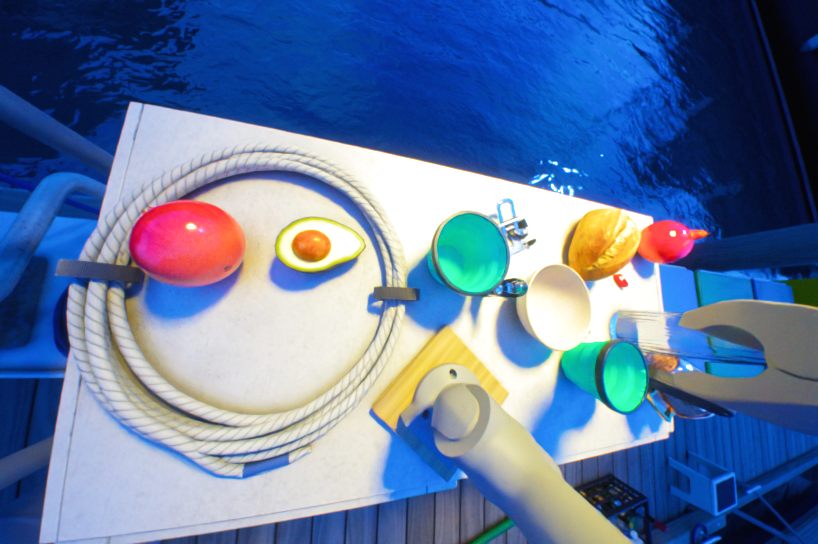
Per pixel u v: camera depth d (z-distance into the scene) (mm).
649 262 472
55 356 543
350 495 259
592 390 313
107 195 227
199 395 230
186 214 177
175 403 210
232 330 246
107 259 200
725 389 158
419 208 330
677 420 1616
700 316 195
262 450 231
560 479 140
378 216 285
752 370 767
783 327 138
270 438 223
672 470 1542
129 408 190
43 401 714
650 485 1463
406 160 333
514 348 348
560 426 355
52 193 396
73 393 201
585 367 319
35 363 529
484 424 164
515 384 341
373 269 300
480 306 339
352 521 942
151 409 203
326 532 910
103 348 192
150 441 214
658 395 374
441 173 348
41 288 549
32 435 695
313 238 234
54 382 729
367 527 955
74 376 203
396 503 1002
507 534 1134
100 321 194
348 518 939
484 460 156
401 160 331
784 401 127
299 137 292
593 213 375
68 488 192
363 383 256
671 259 405
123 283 213
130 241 167
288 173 283
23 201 666
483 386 311
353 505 265
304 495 246
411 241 320
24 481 674
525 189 394
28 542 470
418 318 309
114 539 201
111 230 210
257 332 253
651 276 468
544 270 330
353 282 290
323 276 281
